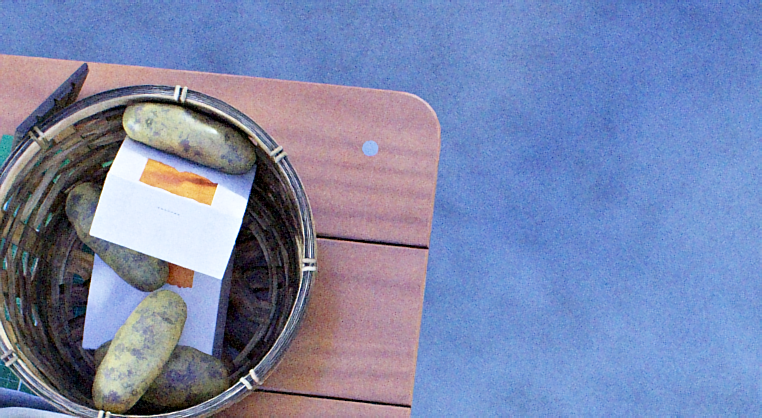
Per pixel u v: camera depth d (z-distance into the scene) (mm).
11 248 1320
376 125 1412
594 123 2213
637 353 2167
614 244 2188
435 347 2164
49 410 1315
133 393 1256
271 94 1415
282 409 1374
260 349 1375
